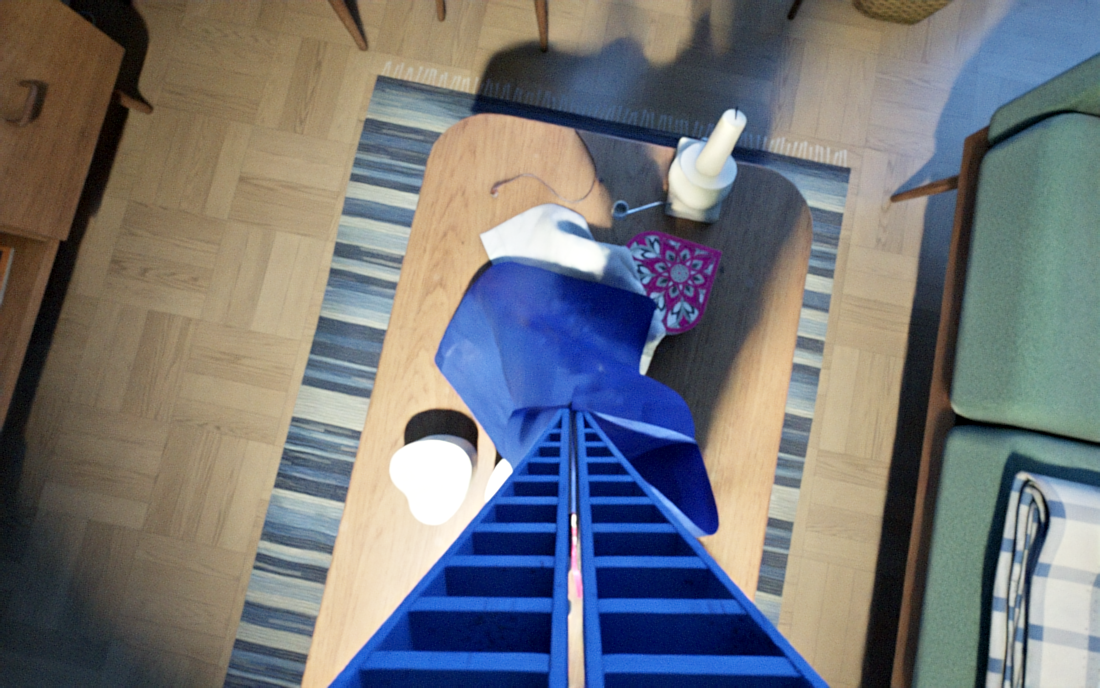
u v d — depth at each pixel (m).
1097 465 0.614
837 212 1.075
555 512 0.103
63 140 0.884
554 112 1.096
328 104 1.101
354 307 1.054
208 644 0.994
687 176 0.506
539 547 0.093
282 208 1.079
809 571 1.008
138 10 1.122
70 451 1.030
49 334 1.053
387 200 1.076
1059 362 0.625
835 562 1.009
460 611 0.072
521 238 0.554
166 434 1.033
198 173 1.086
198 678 0.988
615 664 0.062
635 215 0.559
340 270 1.062
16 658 0.991
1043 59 1.112
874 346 1.051
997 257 0.713
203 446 1.031
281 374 1.045
